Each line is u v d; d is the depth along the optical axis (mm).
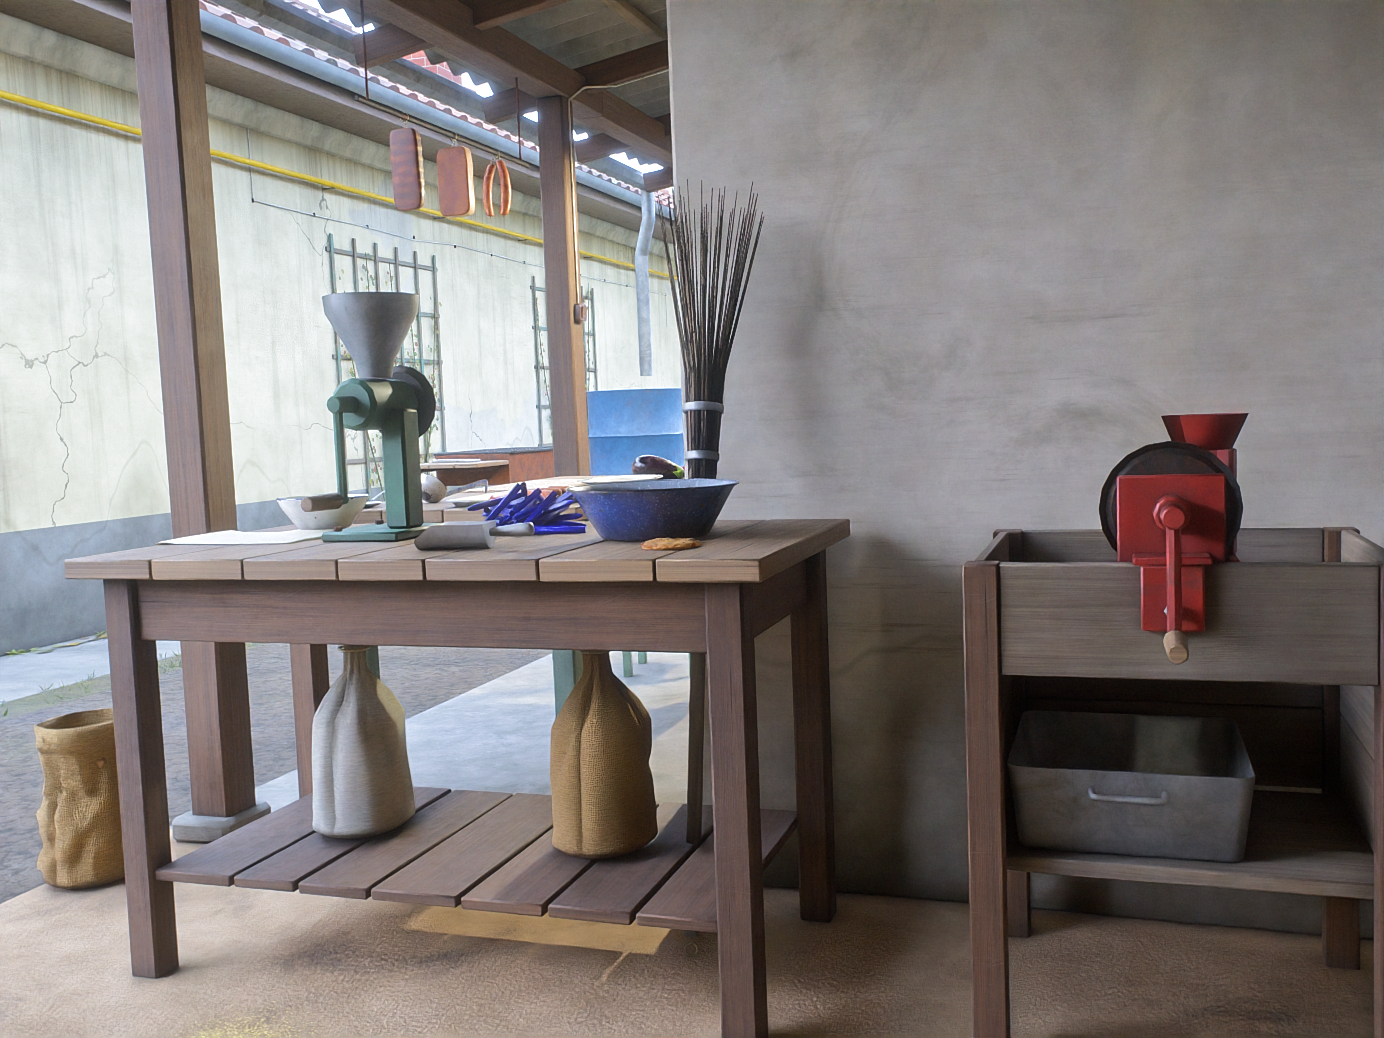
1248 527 2259
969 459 2401
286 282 7770
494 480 6196
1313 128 2170
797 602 2299
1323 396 2202
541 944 2372
